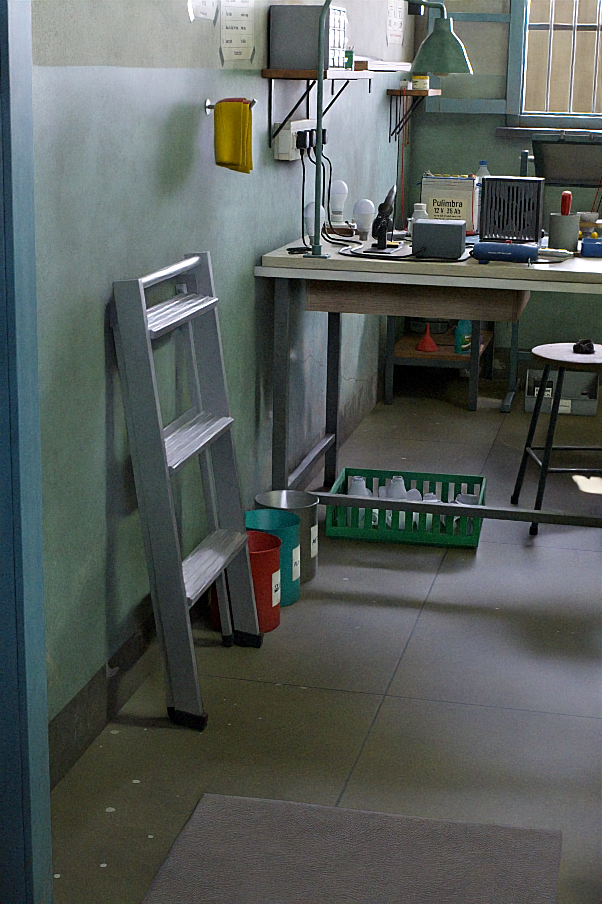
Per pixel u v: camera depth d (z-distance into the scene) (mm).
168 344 2971
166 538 2683
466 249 3793
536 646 3199
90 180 2483
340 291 3820
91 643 2658
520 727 2800
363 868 2282
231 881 2234
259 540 3326
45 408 2366
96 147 2498
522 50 5624
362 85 4770
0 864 2059
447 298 3762
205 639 3203
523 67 5718
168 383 2991
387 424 5184
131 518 2826
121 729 2758
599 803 2510
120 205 2636
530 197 3759
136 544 2867
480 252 3489
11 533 1930
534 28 5715
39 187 2274
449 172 5841
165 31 2804
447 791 2544
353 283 3807
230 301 3404
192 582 2793
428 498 4050
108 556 2713
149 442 2646
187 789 2533
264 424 3813
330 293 3827
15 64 1795
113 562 2743
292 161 3898
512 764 2648
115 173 2598
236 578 3133
